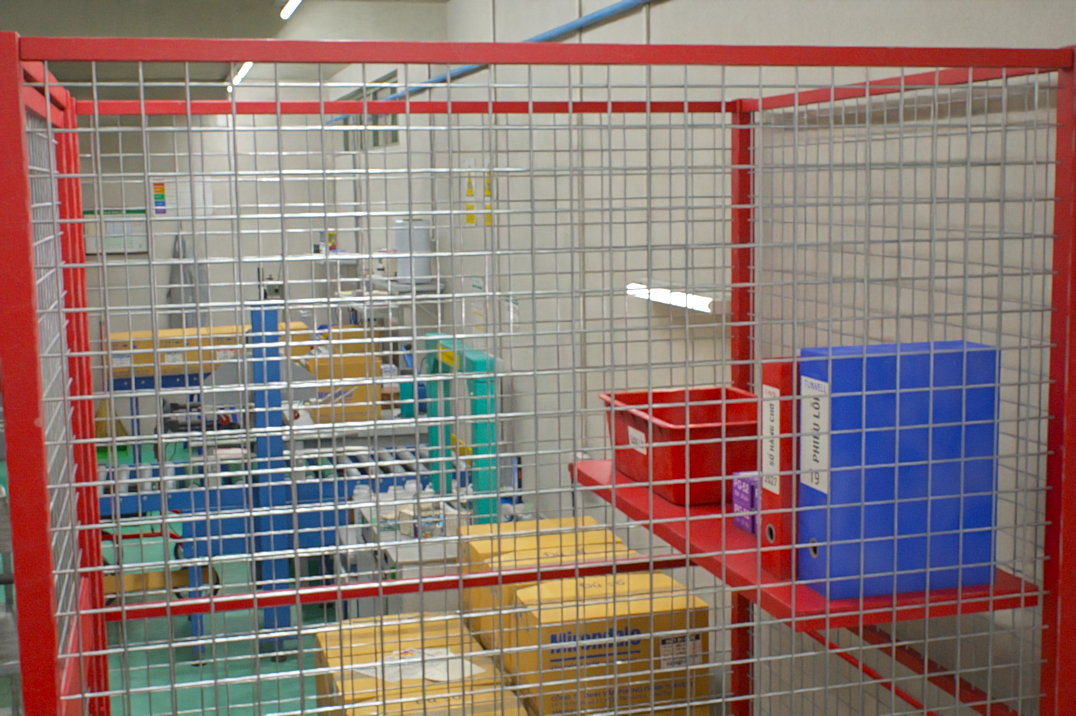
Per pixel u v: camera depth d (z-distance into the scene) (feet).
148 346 26.930
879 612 6.223
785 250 9.492
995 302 7.134
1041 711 6.488
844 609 6.174
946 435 6.322
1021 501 7.001
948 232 7.526
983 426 6.369
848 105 8.534
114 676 17.235
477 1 17.934
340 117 30.386
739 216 9.595
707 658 10.434
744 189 9.582
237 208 5.202
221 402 18.155
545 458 15.807
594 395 13.883
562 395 15.002
